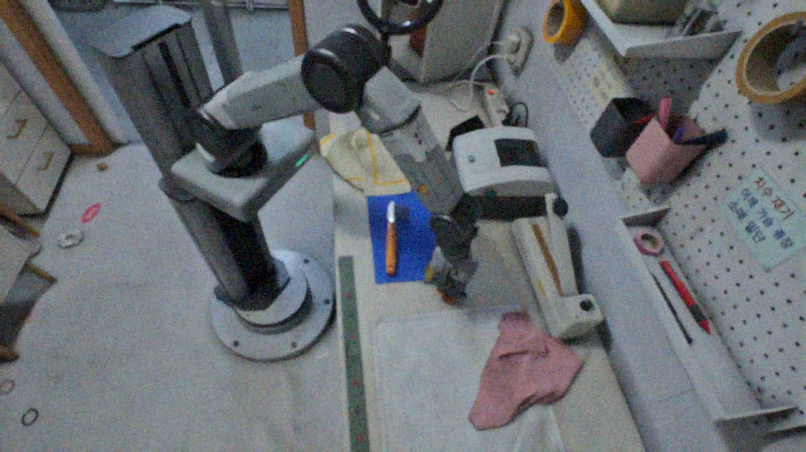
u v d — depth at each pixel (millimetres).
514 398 827
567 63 1017
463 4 1257
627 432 826
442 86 1428
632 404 873
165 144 888
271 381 1508
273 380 1511
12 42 1552
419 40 1472
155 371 1487
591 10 659
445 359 872
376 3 1608
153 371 1486
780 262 547
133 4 2826
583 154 1003
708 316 659
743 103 586
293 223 1921
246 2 2993
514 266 1028
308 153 1025
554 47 1072
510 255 1046
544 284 940
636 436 824
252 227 1335
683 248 701
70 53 1670
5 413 1364
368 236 1034
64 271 1669
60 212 1824
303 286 1587
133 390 1443
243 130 835
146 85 778
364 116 595
